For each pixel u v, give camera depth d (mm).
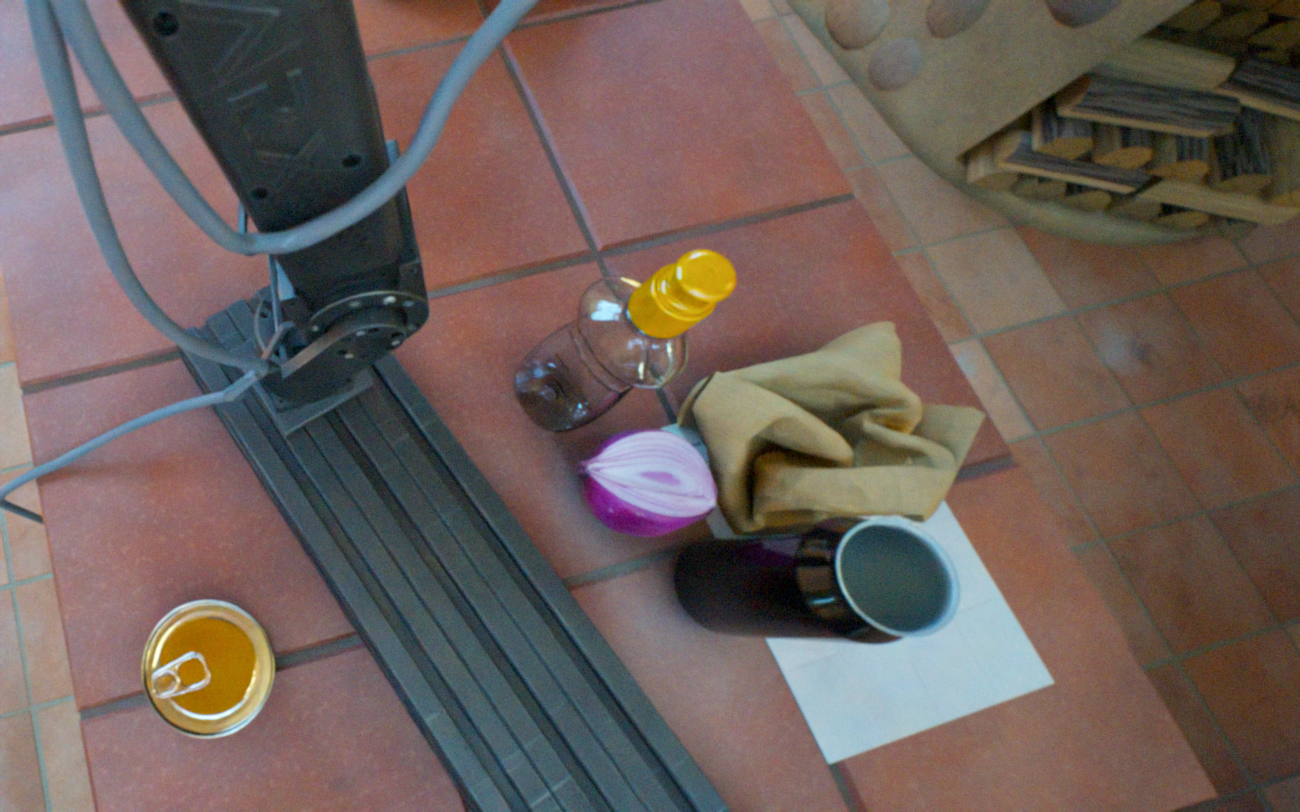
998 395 1460
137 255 452
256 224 202
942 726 372
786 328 440
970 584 393
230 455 413
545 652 343
